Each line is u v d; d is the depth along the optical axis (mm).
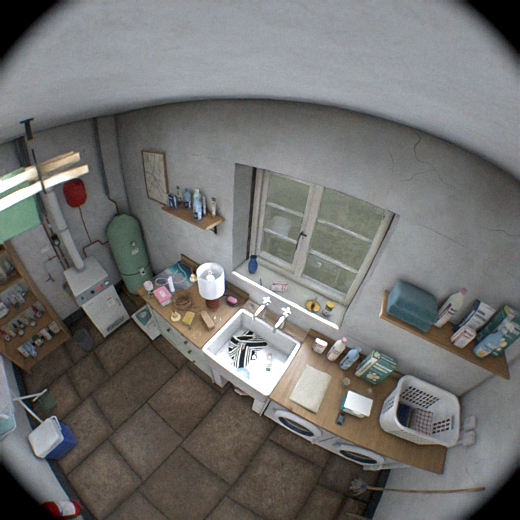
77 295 1652
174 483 1127
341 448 1184
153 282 1861
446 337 809
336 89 397
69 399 1435
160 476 1149
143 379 1888
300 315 1586
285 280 1778
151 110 1382
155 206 2034
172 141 1431
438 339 801
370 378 1264
